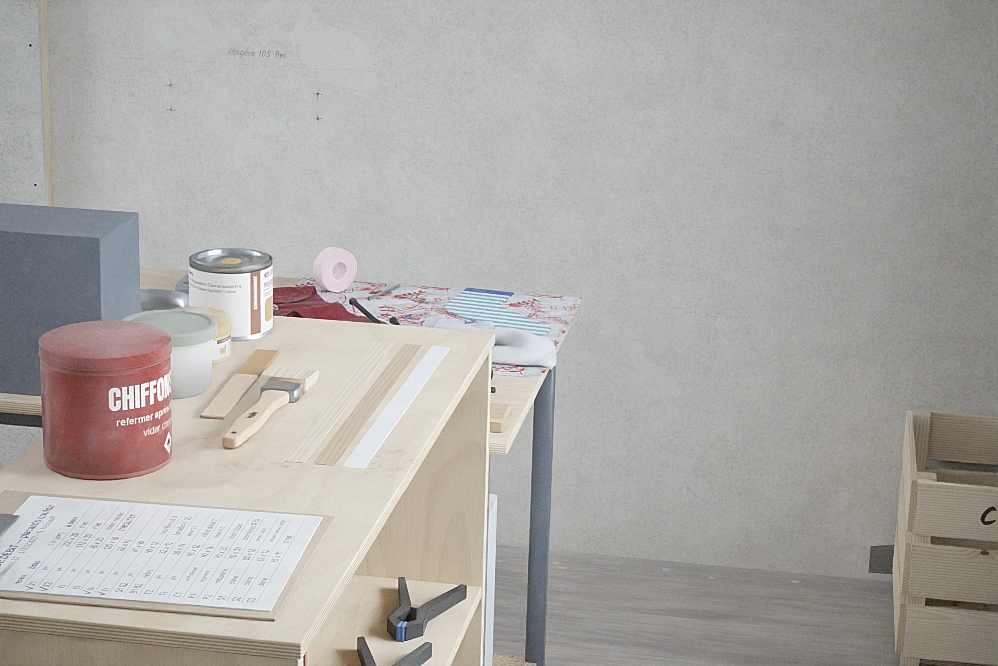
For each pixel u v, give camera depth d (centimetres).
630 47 411.7
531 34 414.4
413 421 213.3
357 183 429.3
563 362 432.4
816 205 414.1
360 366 230.9
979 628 384.2
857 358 421.4
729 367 426.5
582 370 432.2
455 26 416.6
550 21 413.0
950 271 413.2
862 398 423.5
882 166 409.7
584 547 443.1
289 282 327.9
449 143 423.5
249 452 202.8
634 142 416.9
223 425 210.4
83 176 439.2
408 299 319.9
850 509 430.6
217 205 435.9
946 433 419.5
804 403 425.9
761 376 425.9
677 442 433.0
